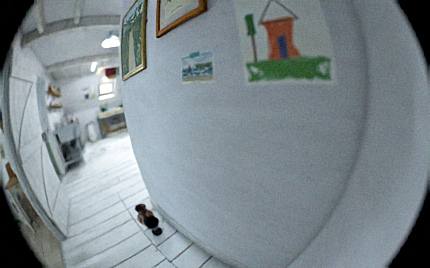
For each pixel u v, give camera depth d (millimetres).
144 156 914
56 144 1506
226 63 335
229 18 286
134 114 828
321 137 241
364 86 151
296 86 250
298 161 287
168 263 672
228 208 493
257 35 262
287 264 375
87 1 475
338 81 189
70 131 1762
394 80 55
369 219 70
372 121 134
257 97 313
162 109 578
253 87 311
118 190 1489
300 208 304
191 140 507
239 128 367
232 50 313
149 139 760
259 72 290
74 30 661
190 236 875
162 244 847
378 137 109
